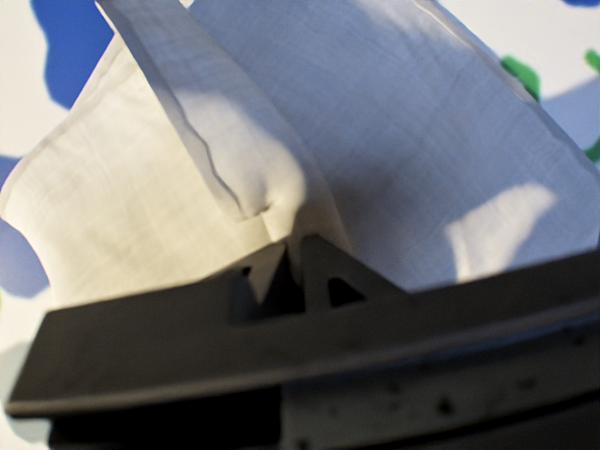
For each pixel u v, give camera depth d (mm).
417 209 125
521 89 141
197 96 106
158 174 125
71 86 139
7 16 135
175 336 50
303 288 88
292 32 130
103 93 137
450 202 131
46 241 129
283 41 129
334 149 118
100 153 134
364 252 125
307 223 104
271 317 66
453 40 137
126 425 54
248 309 54
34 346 54
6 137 141
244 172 104
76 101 139
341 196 118
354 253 124
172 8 119
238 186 104
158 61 107
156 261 113
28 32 136
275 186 106
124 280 113
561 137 143
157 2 118
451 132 129
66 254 123
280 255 88
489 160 137
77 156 135
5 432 158
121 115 136
